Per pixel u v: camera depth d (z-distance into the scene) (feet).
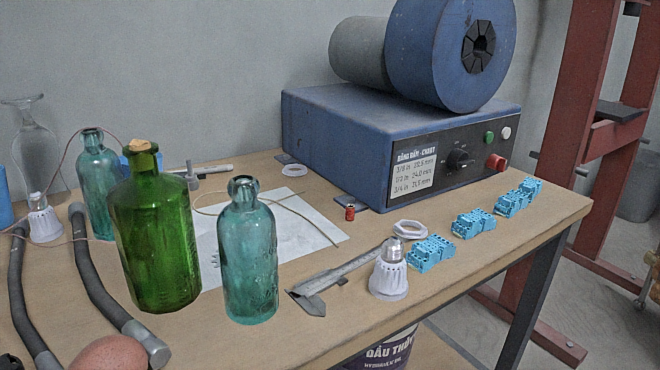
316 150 2.538
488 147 2.439
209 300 1.495
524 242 1.900
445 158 2.223
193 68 2.567
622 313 4.797
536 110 5.325
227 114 2.823
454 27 1.890
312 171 2.662
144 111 2.493
